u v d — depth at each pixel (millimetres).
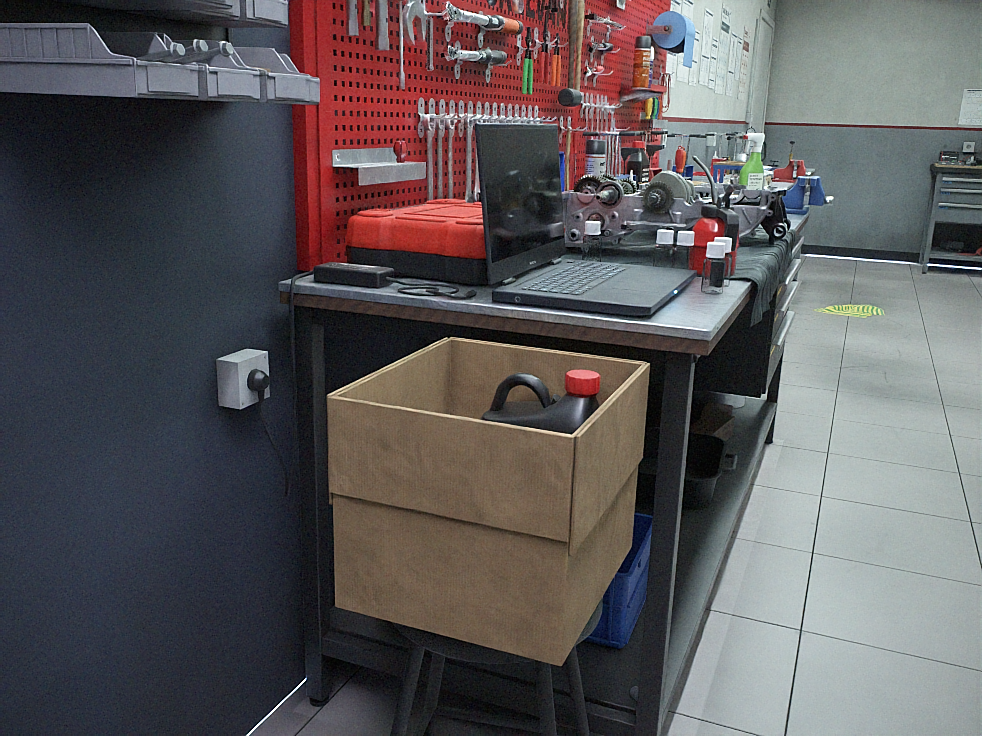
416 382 1344
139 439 1392
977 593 2398
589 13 3074
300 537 1861
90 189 1242
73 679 1330
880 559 2573
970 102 7801
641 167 3329
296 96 1226
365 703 1880
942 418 3847
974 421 3819
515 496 1054
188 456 1504
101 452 1323
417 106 2016
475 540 1098
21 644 1234
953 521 2836
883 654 2108
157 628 1488
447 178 2207
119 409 1346
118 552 1382
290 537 1826
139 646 1453
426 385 1378
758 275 1812
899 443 3526
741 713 1883
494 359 1418
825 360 4748
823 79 8207
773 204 2240
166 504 1469
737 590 2378
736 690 1959
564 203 2038
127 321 1338
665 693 1665
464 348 1434
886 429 3685
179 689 1561
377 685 1941
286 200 1665
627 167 3351
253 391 1571
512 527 1066
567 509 1031
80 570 1315
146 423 1402
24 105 1129
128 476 1381
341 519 1171
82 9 1177
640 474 2458
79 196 1226
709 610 2278
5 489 1177
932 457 3385
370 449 1119
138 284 1348
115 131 1270
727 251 1659
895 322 5728
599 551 1202
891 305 6277
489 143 1457
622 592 1762
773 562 2536
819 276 7408
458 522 1101
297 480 1822
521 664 1741
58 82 1004
